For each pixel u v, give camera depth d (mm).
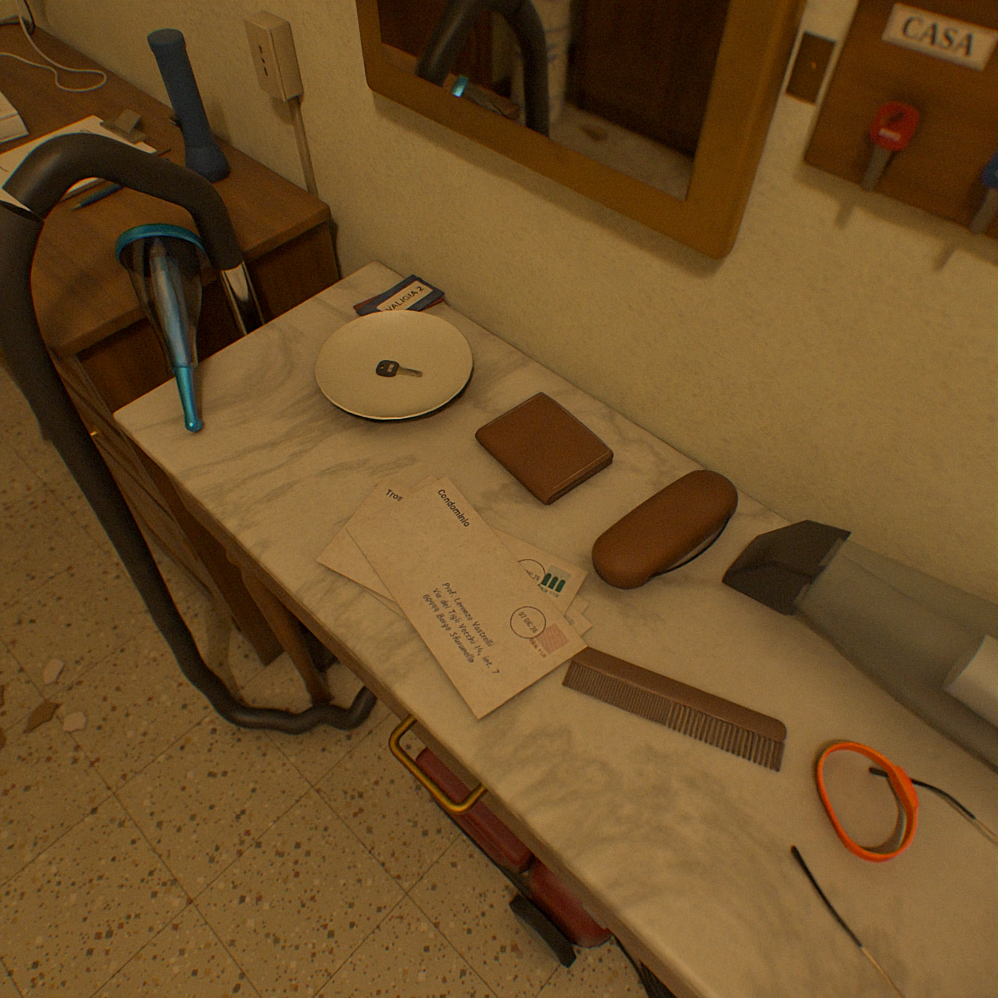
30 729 1381
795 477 679
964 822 538
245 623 1323
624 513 701
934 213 451
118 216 904
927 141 431
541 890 1066
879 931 497
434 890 1226
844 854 525
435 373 807
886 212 484
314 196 933
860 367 565
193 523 1081
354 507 705
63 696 1424
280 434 760
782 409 642
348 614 637
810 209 519
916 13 398
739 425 689
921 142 433
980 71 394
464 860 1253
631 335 718
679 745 570
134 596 1554
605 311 724
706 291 624
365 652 616
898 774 529
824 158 477
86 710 1407
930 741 573
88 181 942
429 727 585
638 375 746
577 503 708
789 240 544
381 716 1401
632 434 761
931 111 421
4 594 1556
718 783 553
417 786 1325
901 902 507
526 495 714
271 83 838
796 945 492
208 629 1509
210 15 898
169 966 1162
